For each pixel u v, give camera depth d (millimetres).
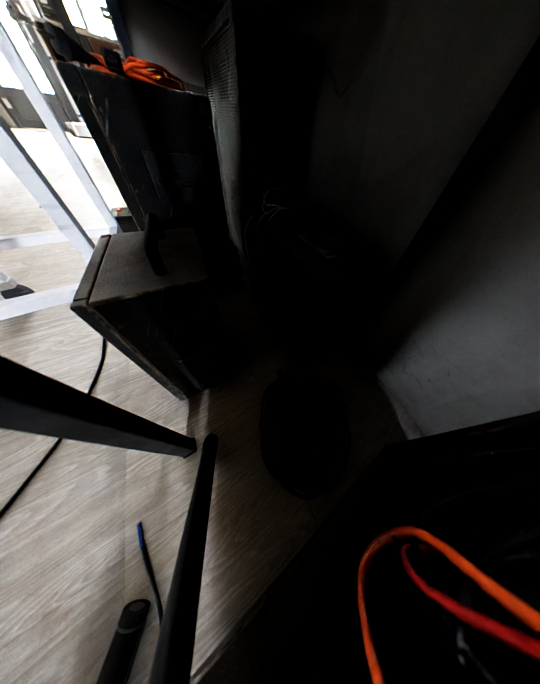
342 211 537
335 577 236
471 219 292
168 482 350
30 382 112
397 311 475
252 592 282
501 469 184
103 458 353
